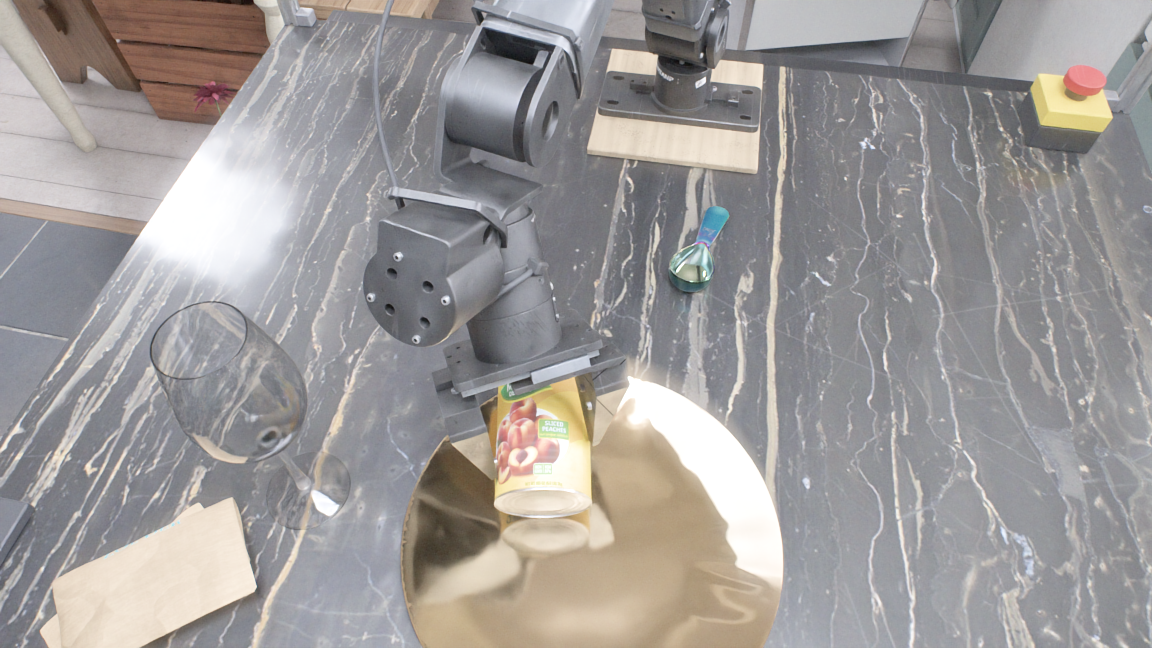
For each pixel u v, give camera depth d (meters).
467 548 0.599
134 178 1.860
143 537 0.591
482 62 0.434
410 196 0.409
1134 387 0.683
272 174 0.854
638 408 0.666
